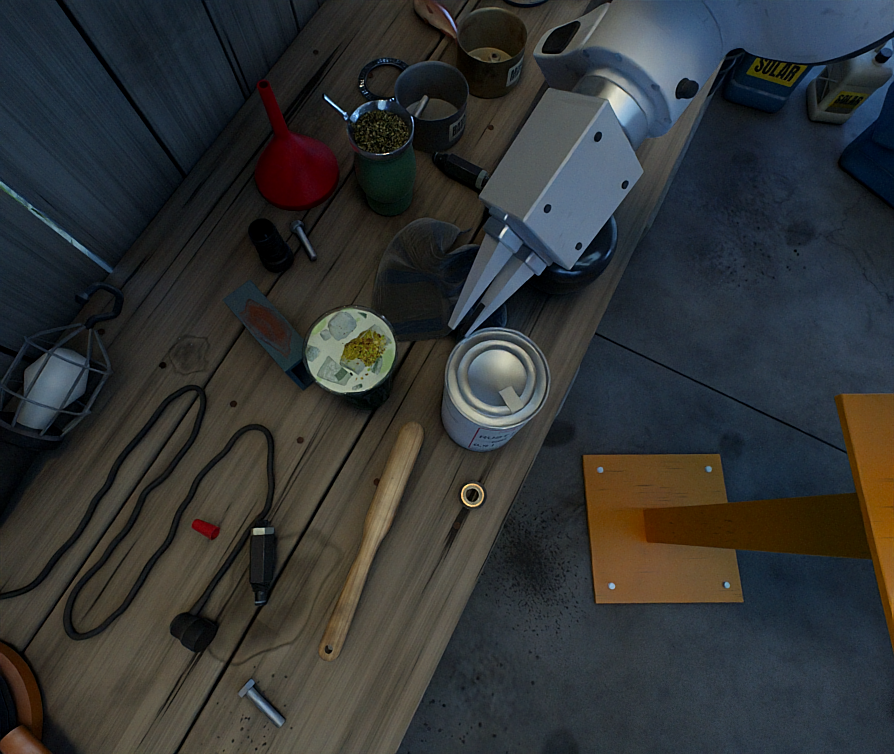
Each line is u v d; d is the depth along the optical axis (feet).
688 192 5.371
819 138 5.575
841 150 5.533
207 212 1.995
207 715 1.513
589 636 4.177
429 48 2.232
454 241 1.964
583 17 1.038
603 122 0.951
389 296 1.841
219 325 1.863
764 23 0.866
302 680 1.540
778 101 5.473
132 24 1.578
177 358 1.827
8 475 1.577
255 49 2.085
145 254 1.942
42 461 1.722
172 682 1.538
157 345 1.840
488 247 1.129
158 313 1.875
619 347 4.882
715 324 4.954
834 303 5.025
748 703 4.049
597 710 4.029
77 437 1.745
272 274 1.922
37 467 1.716
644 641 4.169
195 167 2.053
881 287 5.077
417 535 1.659
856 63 5.013
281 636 1.573
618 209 2.006
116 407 1.775
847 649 4.162
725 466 4.571
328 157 1.980
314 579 1.620
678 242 5.204
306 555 1.640
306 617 1.589
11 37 1.310
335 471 1.720
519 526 4.410
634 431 4.655
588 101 0.955
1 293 1.597
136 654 1.558
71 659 1.554
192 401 1.792
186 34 1.765
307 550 1.644
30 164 1.496
